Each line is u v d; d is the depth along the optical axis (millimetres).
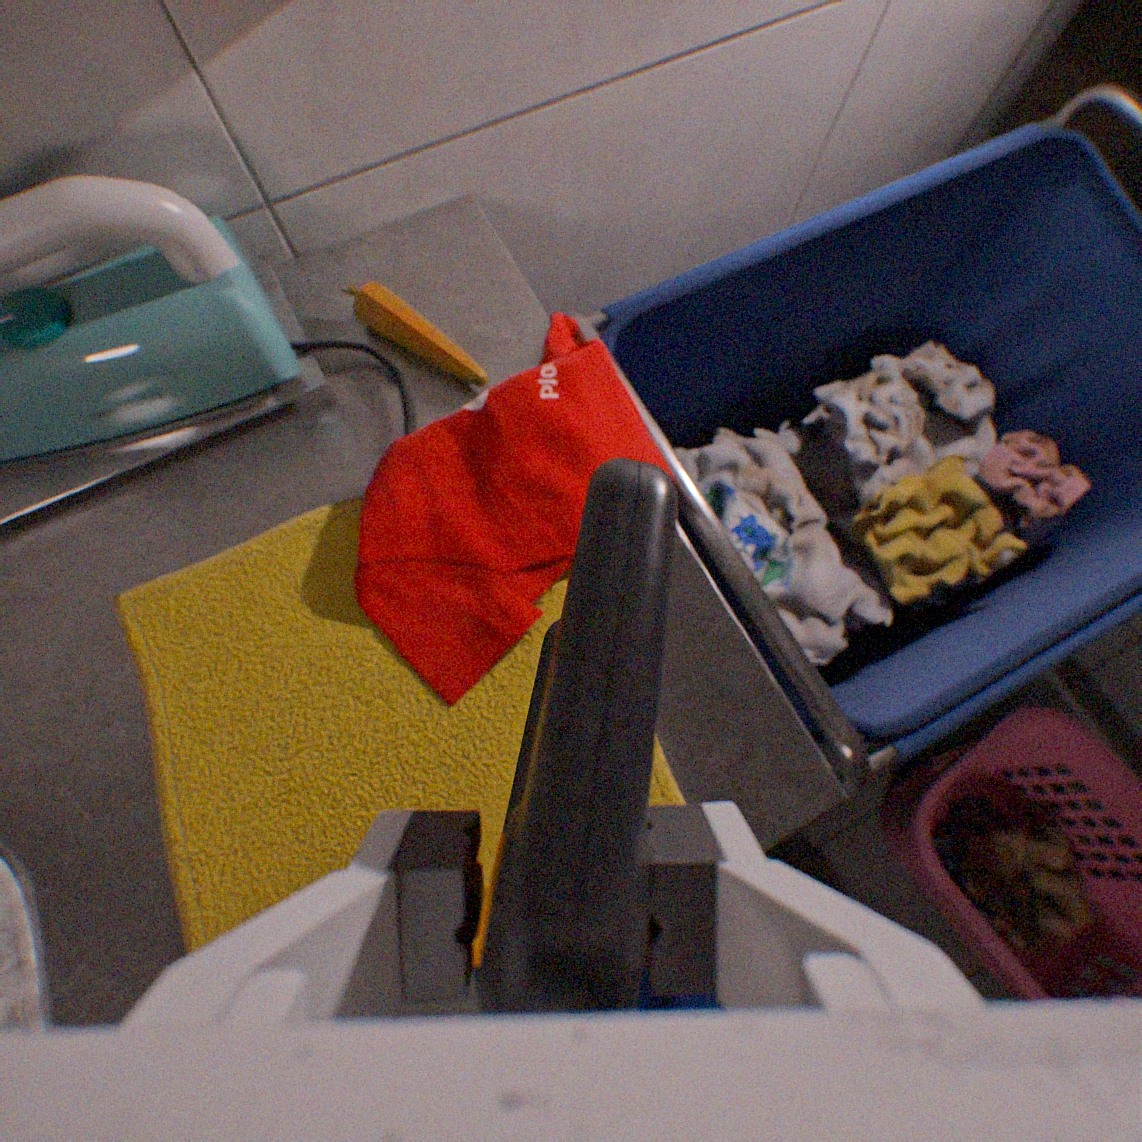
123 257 394
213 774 378
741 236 797
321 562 423
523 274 662
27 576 419
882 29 608
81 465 430
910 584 838
